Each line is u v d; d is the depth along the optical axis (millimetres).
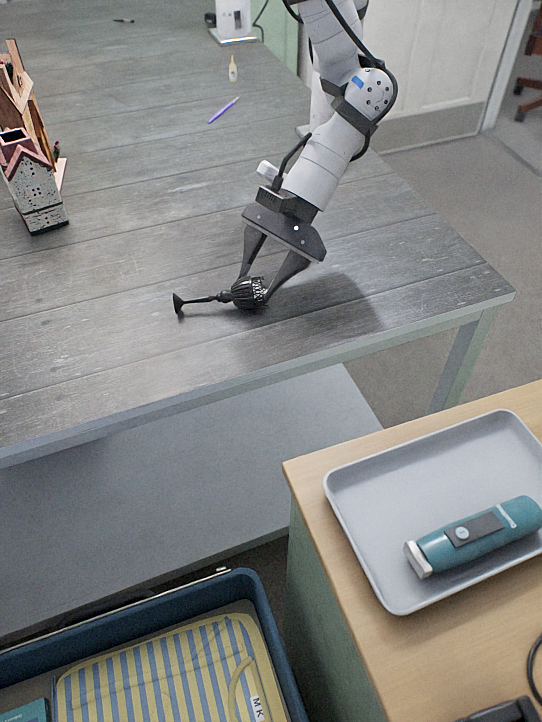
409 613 549
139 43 1607
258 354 810
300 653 1038
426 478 643
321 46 741
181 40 1625
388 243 988
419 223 1029
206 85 1421
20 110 953
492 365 1921
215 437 1446
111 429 777
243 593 942
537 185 2687
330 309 874
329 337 834
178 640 895
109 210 1049
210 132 1255
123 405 747
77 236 995
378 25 2366
